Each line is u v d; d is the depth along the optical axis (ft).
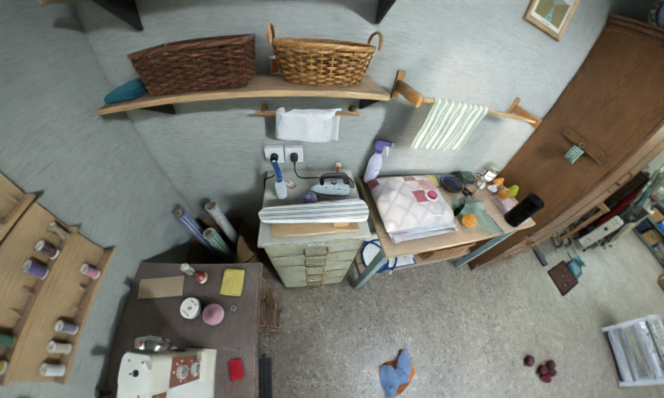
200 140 2.299
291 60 1.331
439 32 1.659
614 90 1.422
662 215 4.410
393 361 3.179
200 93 1.304
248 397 1.219
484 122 2.685
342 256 2.734
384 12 1.366
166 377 0.865
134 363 0.779
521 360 2.906
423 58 1.882
